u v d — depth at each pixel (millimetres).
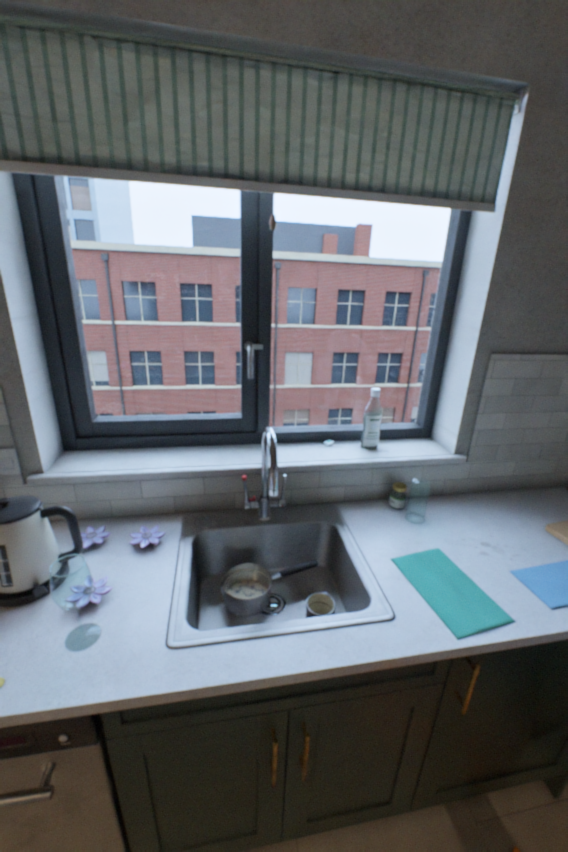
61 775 780
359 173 1031
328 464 1287
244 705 827
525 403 1372
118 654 783
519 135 1053
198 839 996
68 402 1242
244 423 1392
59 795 801
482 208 1119
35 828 827
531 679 1011
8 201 986
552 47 990
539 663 991
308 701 860
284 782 977
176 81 889
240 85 914
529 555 1132
